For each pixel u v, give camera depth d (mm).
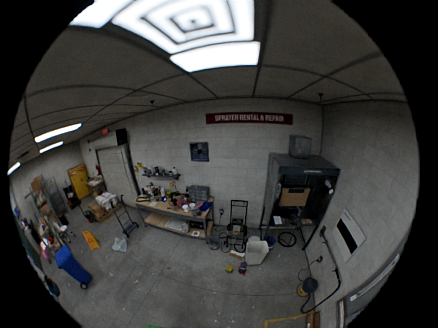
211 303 1253
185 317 961
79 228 2293
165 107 2375
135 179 3360
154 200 2766
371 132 566
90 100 745
